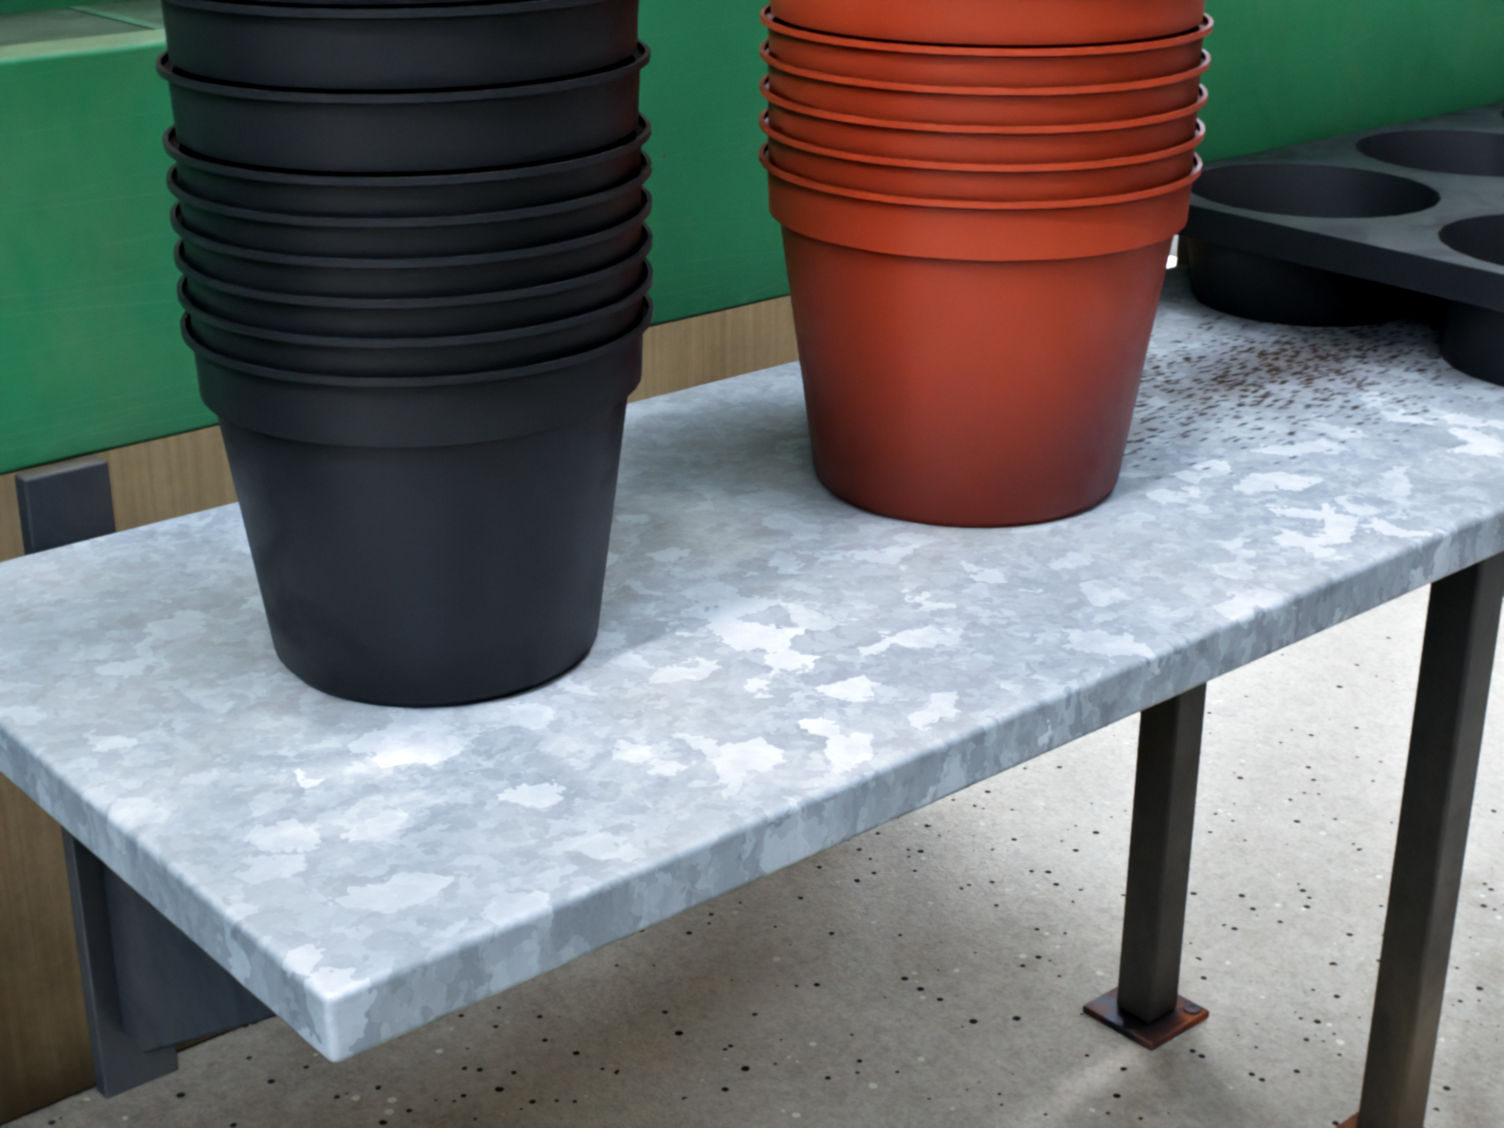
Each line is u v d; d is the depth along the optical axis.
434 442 0.446
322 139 0.422
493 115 0.425
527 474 0.461
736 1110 1.351
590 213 0.448
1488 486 0.619
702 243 0.697
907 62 0.529
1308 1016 1.448
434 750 0.464
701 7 0.669
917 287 0.553
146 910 0.593
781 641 0.518
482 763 0.459
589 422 0.469
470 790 0.448
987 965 1.505
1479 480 0.624
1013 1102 1.360
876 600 0.541
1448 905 1.239
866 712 0.482
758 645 0.515
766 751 0.465
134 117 0.558
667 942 1.531
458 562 0.464
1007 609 0.536
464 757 0.461
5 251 0.546
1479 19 0.954
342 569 0.466
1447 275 0.696
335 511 0.459
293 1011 0.389
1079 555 0.569
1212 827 1.687
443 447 0.450
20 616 0.530
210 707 0.483
